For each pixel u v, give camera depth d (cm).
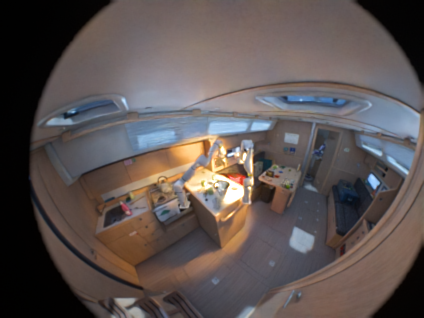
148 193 128.7
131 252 80.4
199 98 52.1
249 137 251.0
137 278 66.8
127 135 70.3
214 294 76.1
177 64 16.3
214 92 42.5
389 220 8.8
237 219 142.7
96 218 61.3
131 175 105.2
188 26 6.6
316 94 28.6
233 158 293.0
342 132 171.5
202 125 125.7
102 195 84.2
